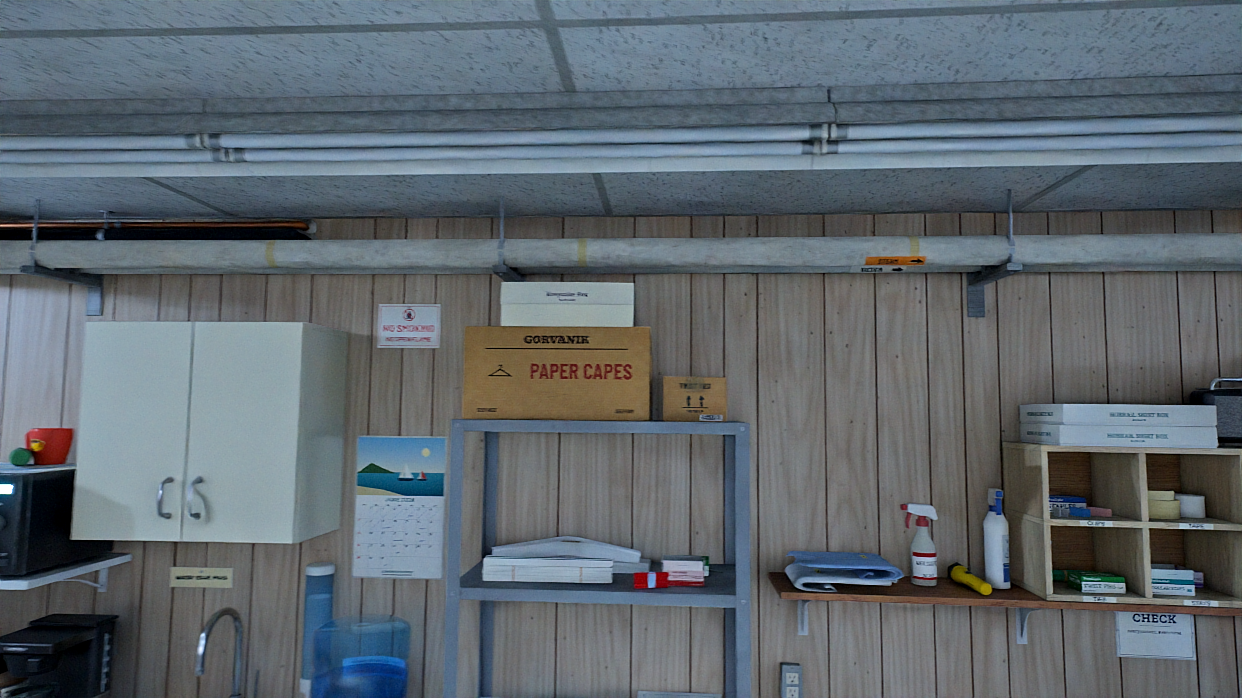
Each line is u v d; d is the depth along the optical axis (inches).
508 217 97.24
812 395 92.71
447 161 65.89
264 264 89.51
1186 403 89.46
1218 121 54.76
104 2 47.05
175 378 86.62
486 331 81.71
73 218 101.05
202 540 84.91
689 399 80.93
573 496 93.93
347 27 49.38
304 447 86.46
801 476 92.06
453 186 84.27
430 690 93.40
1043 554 80.27
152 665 96.23
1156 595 80.05
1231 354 89.52
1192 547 86.35
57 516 87.81
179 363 86.72
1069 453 89.34
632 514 93.28
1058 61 53.37
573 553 89.35
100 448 86.63
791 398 92.87
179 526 85.24
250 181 83.44
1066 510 81.64
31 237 96.83
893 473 91.29
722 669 91.00
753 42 50.85
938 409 91.48
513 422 78.83
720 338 94.09
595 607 92.68
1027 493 83.81
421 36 50.57
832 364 92.82
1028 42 50.73
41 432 94.04
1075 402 90.38
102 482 86.30
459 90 58.83
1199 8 46.68
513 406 80.87
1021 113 53.22
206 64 55.08
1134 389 90.01
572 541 93.51
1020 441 90.49
